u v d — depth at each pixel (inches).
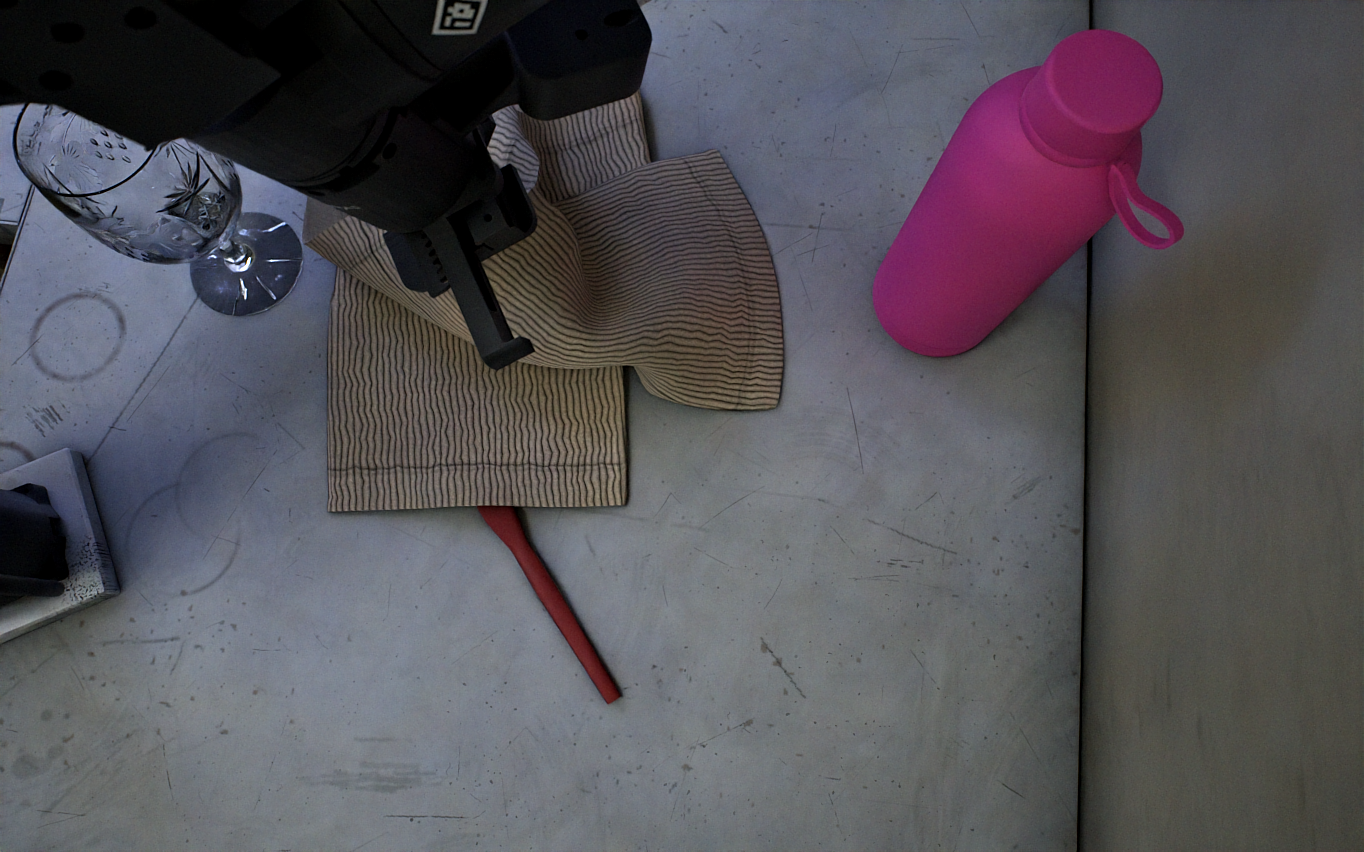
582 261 19.69
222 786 17.85
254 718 18.16
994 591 18.88
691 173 20.77
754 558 19.01
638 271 19.38
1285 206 13.78
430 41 9.31
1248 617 13.49
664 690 18.36
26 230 20.70
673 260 19.37
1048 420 19.77
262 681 18.34
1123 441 18.21
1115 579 17.84
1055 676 18.47
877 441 19.63
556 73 11.34
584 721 18.20
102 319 20.19
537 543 19.05
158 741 18.04
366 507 19.01
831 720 18.24
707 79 21.76
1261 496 13.53
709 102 21.60
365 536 19.06
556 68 11.36
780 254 20.67
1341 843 11.15
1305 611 12.27
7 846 17.56
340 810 17.76
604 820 17.75
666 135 21.38
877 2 22.32
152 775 17.89
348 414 19.54
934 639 18.63
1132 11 20.18
